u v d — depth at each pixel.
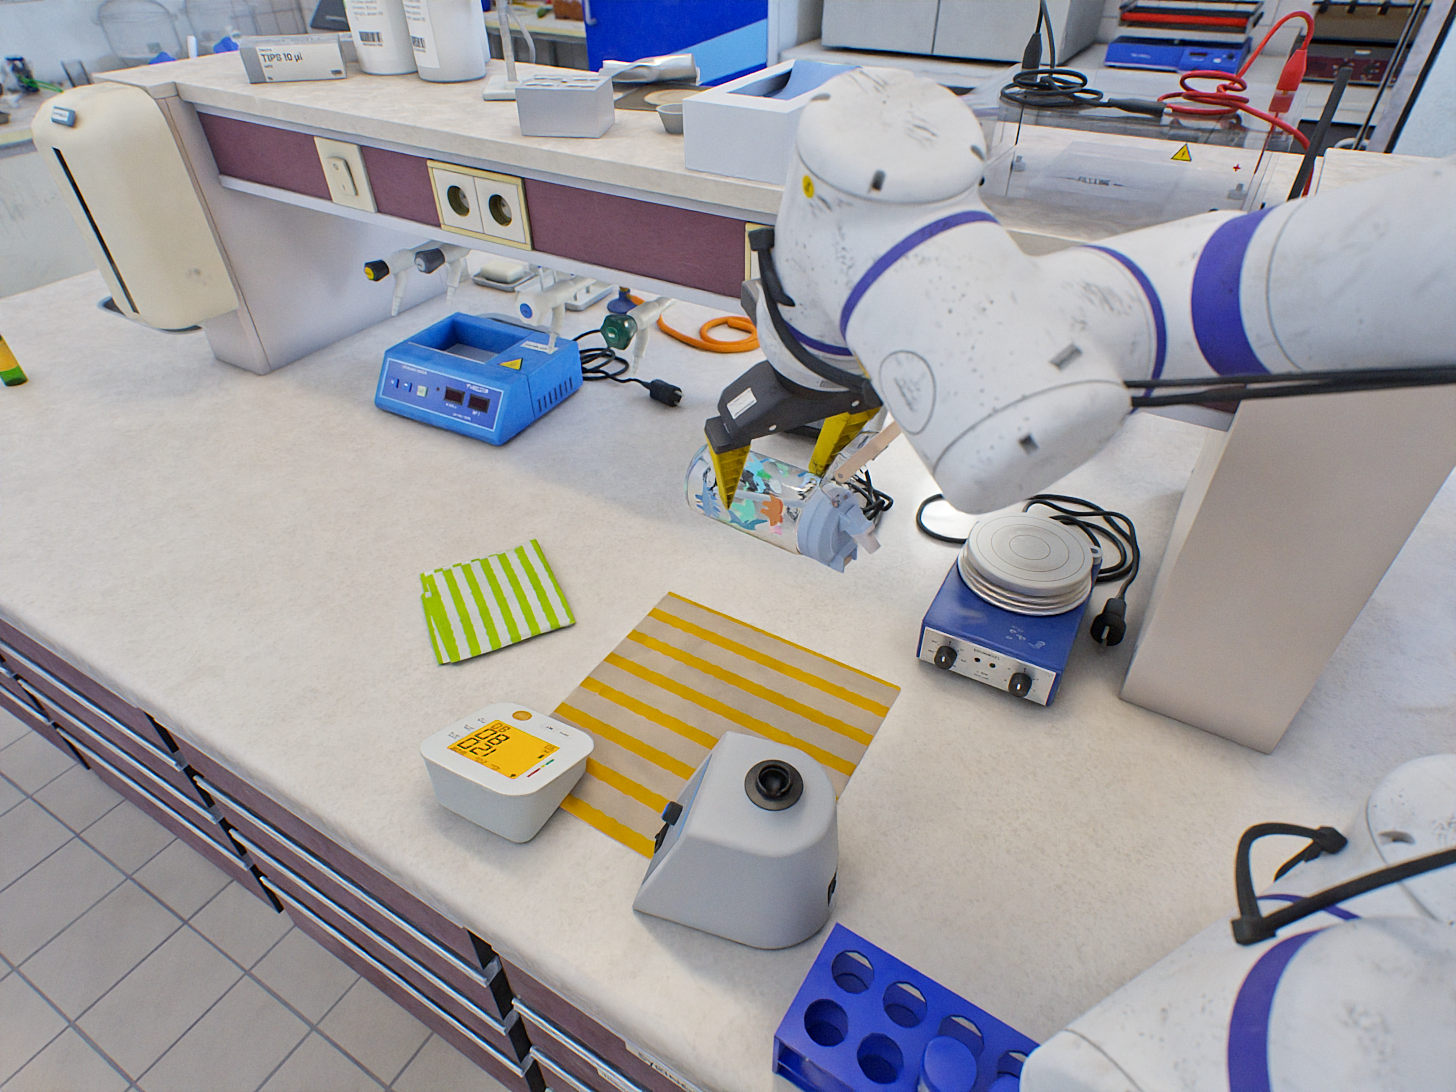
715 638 0.996
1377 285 0.354
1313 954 0.350
